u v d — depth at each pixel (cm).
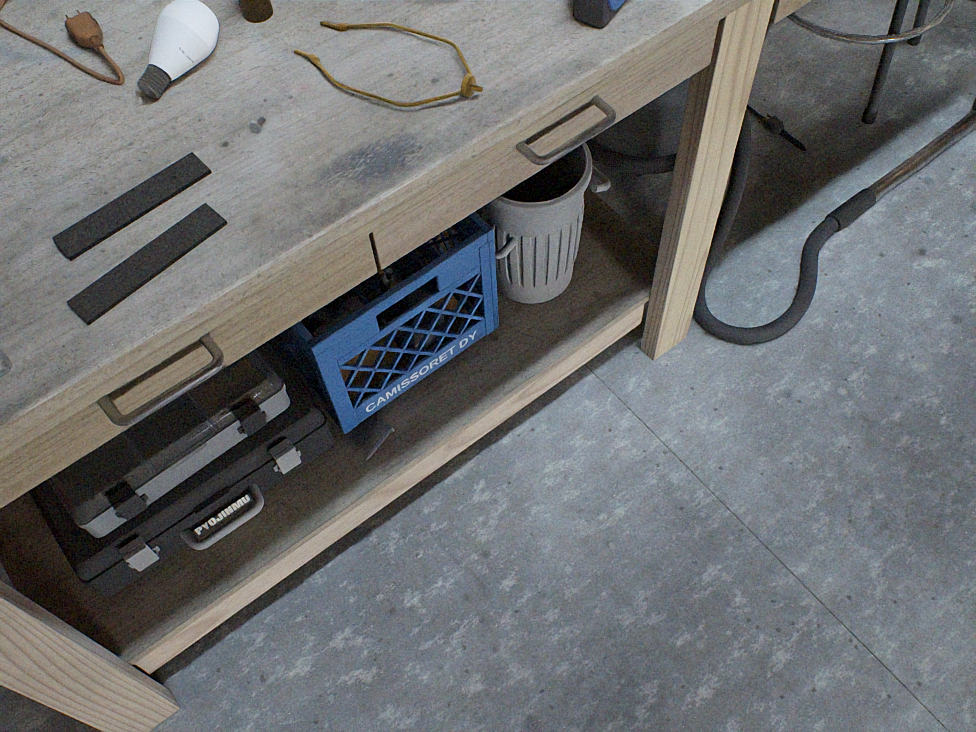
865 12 229.0
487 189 105.5
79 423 89.2
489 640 155.0
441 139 90.2
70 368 78.6
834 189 201.0
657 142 191.5
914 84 215.9
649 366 180.5
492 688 151.1
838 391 176.0
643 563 160.6
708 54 115.6
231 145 90.9
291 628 157.4
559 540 163.4
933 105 212.3
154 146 91.3
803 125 210.8
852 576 158.0
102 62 97.8
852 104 213.5
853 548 160.4
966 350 179.4
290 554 147.9
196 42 93.4
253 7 98.3
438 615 157.5
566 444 172.8
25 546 147.8
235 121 92.6
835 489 166.1
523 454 172.1
